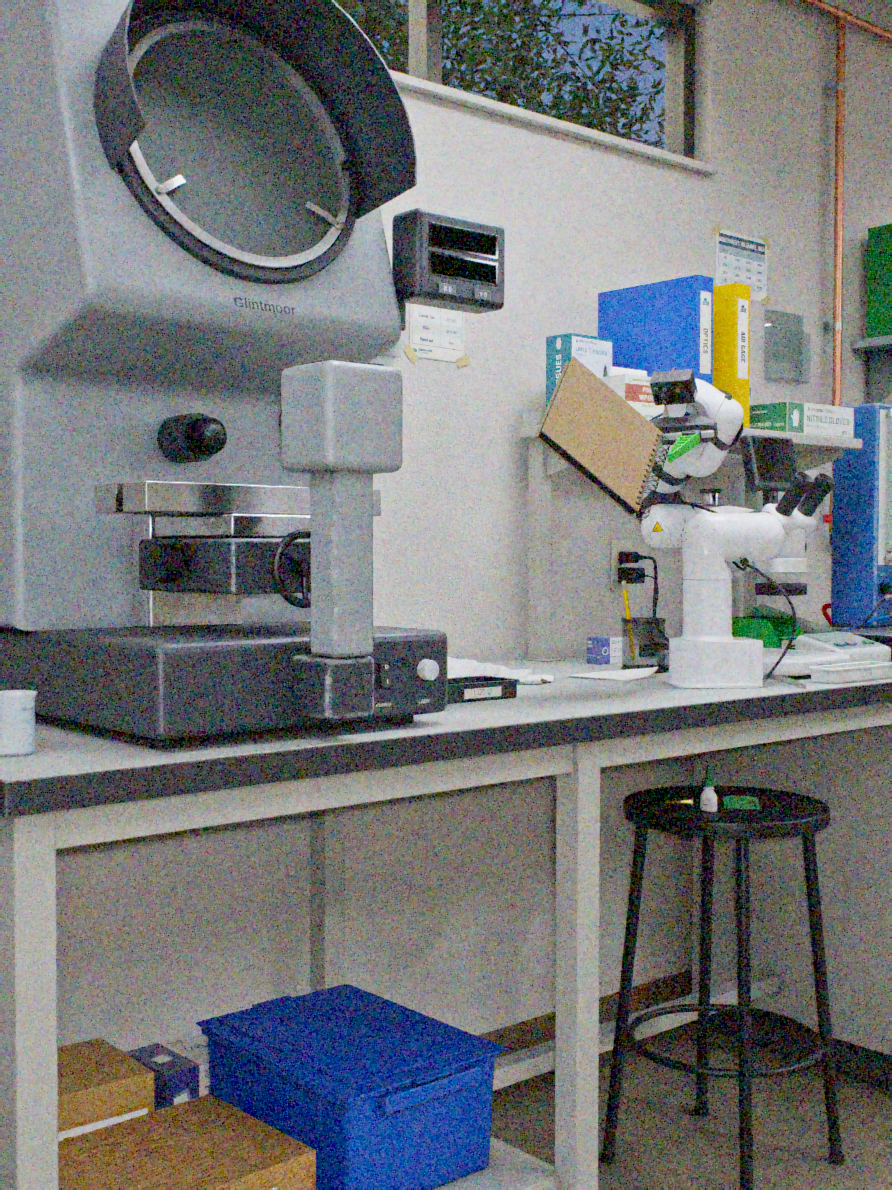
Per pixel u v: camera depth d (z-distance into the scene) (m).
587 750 1.906
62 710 1.641
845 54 3.502
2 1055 1.398
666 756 2.033
